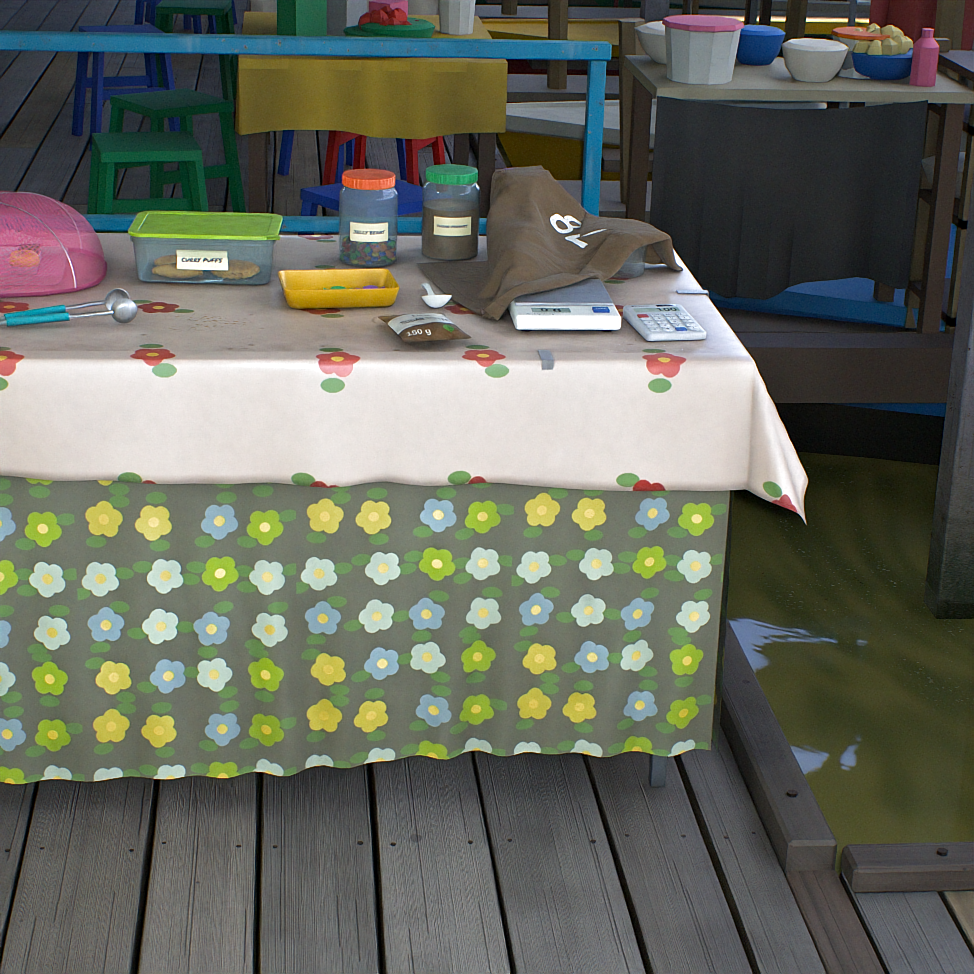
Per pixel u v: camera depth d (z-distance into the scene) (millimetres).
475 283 3513
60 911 3067
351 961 2971
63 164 8013
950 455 5284
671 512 3244
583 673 3327
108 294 3270
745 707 3664
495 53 4858
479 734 3354
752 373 3151
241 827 3314
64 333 3174
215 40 4789
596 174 4989
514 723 3332
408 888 3159
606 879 3202
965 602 5395
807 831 3260
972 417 5209
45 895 3106
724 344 3230
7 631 3204
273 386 3089
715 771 3539
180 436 3090
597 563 3261
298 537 3203
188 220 3520
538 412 3135
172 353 3094
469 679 3311
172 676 3259
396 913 3092
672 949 3022
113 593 3203
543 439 3146
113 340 3148
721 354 3178
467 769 3520
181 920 3055
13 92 9443
